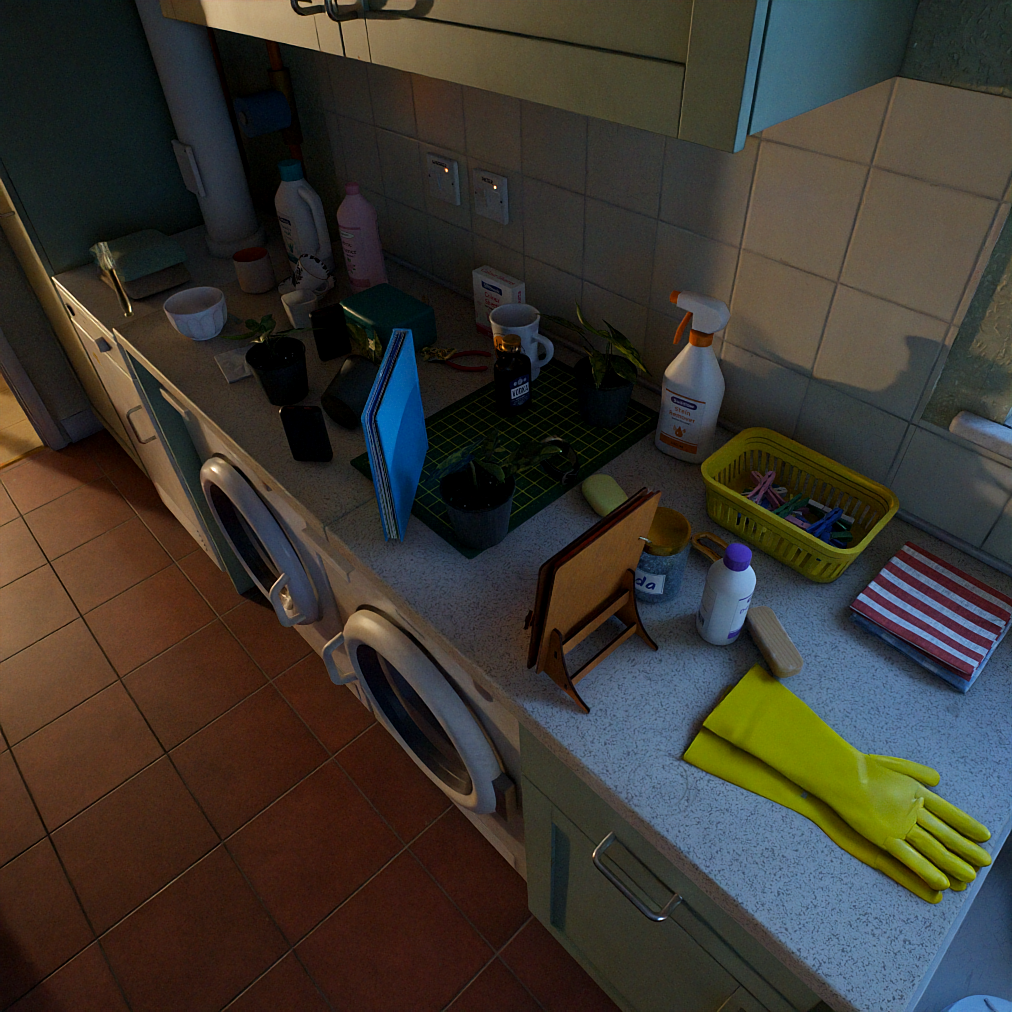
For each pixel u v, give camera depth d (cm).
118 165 183.3
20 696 188.2
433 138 137.0
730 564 79.7
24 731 180.6
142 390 167.0
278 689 188.2
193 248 188.2
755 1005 77.6
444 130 133.6
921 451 95.7
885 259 86.5
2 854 157.8
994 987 81.1
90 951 143.2
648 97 64.3
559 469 108.2
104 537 231.2
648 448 115.8
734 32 55.7
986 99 70.5
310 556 143.2
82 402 265.1
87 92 170.4
